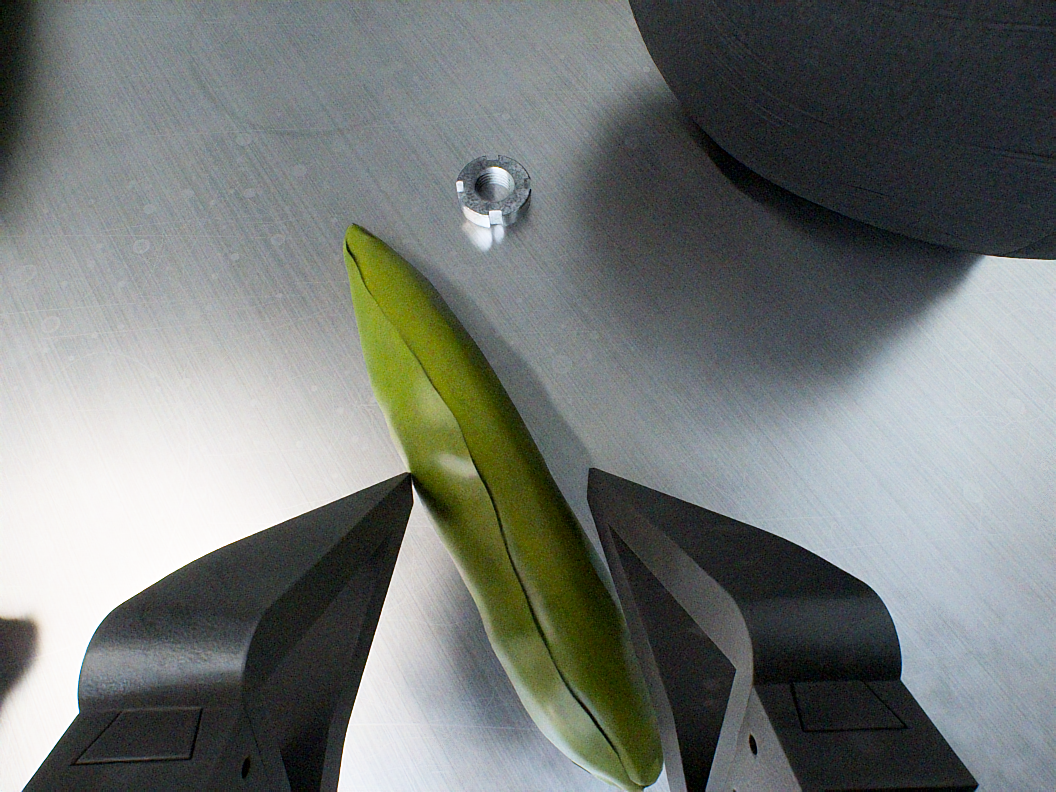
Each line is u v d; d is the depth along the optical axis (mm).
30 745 146
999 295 190
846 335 185
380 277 160
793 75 126
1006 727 150
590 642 117
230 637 66
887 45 110
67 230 194
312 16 226
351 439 172
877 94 118
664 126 211
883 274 192
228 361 179
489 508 128
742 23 127
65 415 173
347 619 108
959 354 183
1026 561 163
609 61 221
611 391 178
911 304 189
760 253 194
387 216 197
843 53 116
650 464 171
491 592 126
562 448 172
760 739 67
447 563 161
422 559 161
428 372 144
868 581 161
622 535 117
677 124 212
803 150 140
